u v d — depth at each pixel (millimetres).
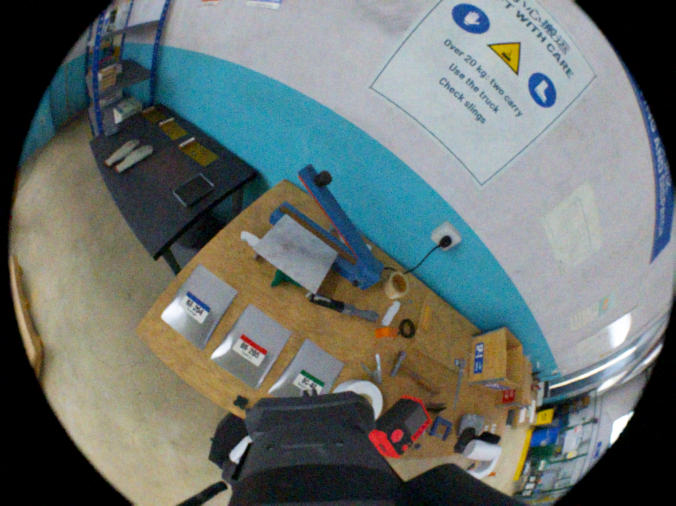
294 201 760
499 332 753
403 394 558
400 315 736
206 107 679
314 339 537
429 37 285
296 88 529
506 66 240
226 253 529
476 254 695
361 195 745
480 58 266
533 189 426
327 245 650
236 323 445
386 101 474
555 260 505
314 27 349
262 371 409
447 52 298
